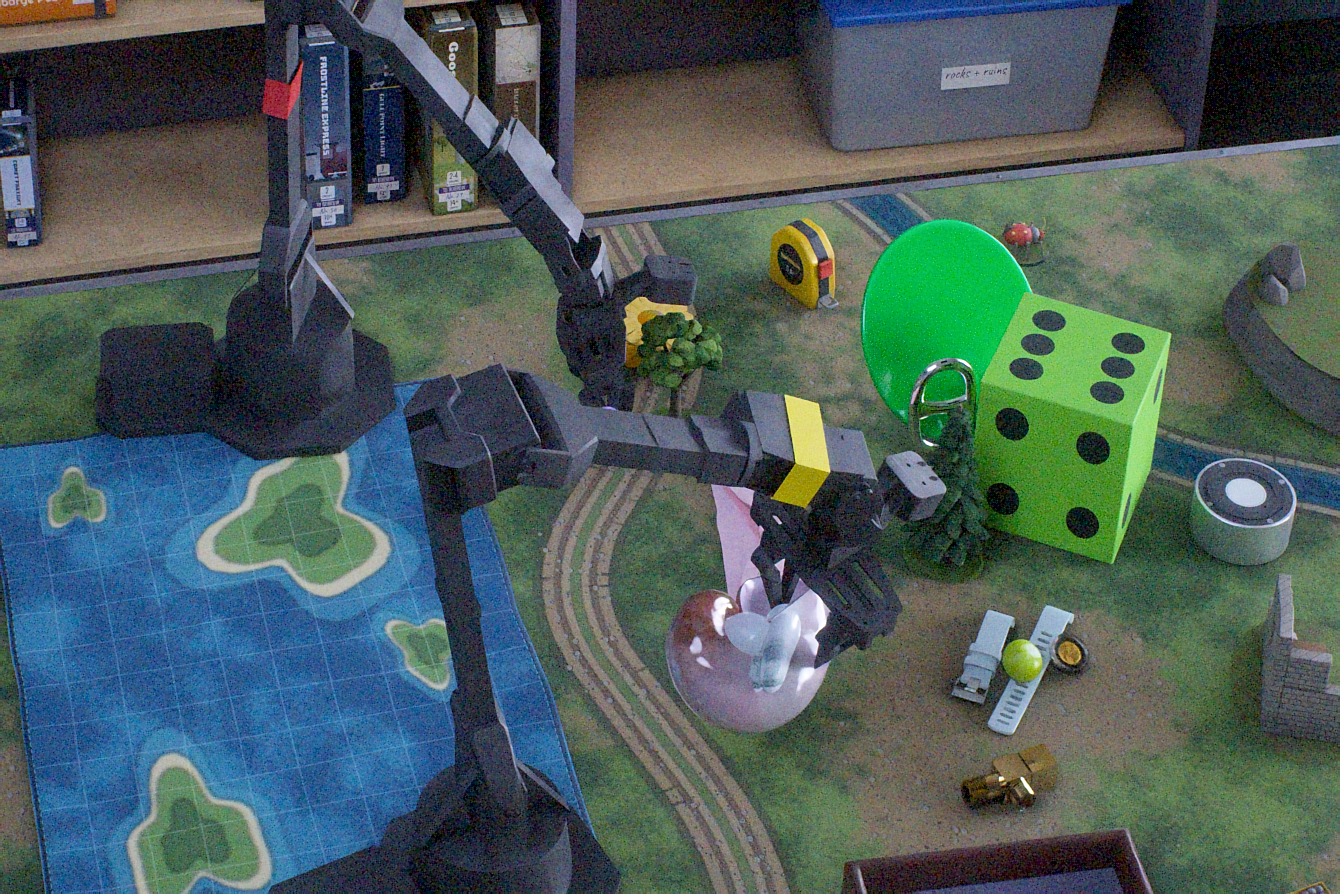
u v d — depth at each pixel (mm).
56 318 2942
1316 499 2788
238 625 2592
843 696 2554
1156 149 4795
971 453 2643
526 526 2716
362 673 2551
